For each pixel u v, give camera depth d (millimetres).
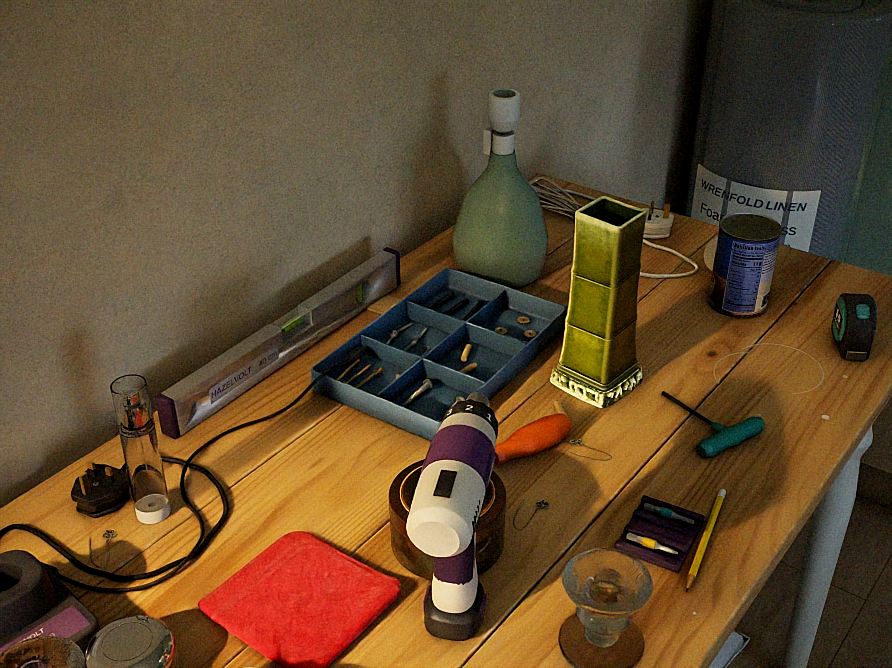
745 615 1950
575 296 1193
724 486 1111
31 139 1006
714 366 1291
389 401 1180
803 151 2015
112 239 1121
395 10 1370
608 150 1999
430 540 818
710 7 2159
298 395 1243
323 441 1172
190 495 1100
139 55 1073
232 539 1047
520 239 1402
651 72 2038
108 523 1066
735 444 1155
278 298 1368
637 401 1233
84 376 1152
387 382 1259
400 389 1234
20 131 994
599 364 1209
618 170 2063
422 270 1485
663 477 1123
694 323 1371
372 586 980
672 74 2118
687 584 991
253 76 1207
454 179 1609
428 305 1402
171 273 1204
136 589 990
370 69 1368
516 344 1291
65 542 1044
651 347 1326
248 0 1165
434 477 838
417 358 1260
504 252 1402
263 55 1209
